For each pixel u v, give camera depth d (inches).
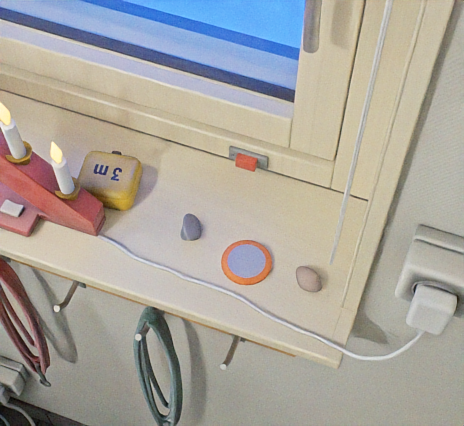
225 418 55.31
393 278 32.31
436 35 20.73
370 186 36.78
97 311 47.07
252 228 36.96
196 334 44.59
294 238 36.70
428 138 24.78
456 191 26.41
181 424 60.34
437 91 23.02
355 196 38.06
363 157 35.23
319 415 48.29
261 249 36.13
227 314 34.76
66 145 39.32
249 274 35.48
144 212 37.38
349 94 32.30
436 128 24.29
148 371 47.81
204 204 37.62
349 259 36.16
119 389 58.54
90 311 47.48
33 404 71.77
